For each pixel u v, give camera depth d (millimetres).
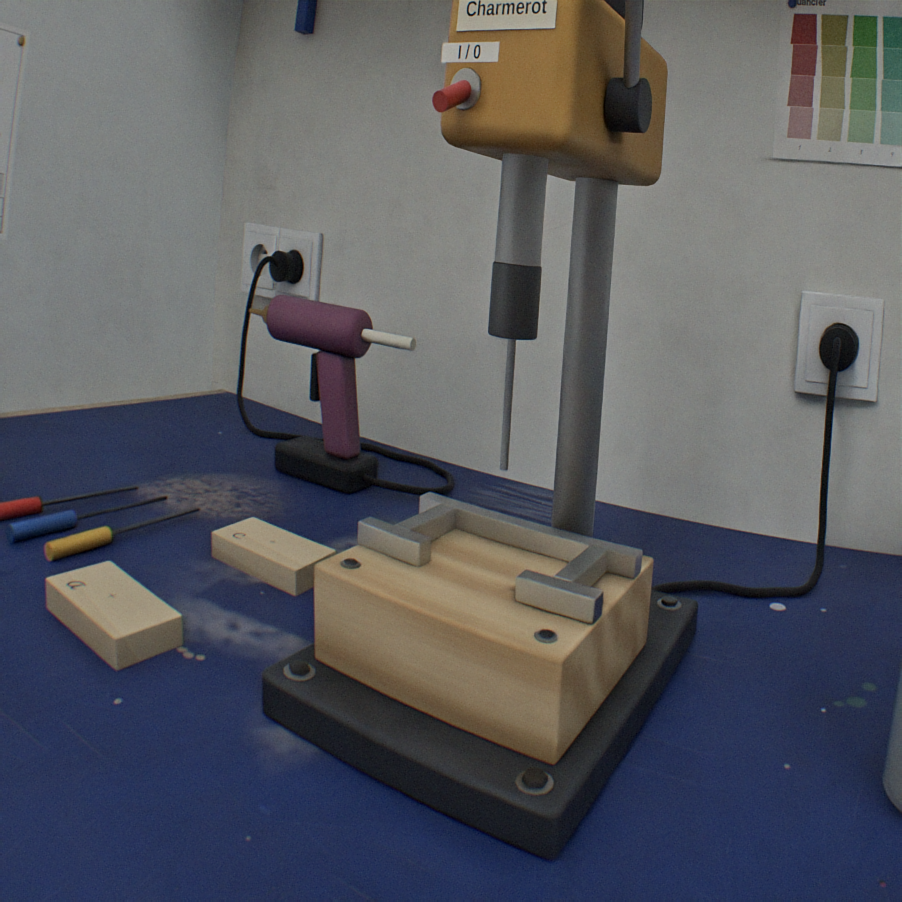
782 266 740
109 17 830
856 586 599
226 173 1039
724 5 780
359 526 399
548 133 375
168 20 923
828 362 672
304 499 665
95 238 830
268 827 261
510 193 405
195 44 973
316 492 689
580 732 337
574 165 436
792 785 336
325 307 734
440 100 370
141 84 889
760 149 756
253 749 309
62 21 763
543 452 820
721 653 481
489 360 853
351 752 313
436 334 881
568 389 501
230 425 847
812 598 575
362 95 948
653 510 770
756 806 320
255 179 1013
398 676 340
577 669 328
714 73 779
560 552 421
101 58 824
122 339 873
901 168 703
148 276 915
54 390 770
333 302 943
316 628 361
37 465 571
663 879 269
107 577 394
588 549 408
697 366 764
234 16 1040
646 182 512
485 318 858
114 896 213
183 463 683
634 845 290
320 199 963
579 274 503
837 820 306
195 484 637
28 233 735
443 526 434
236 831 254
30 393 737
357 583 353
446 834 282
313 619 452
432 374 880
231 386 1009
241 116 1034
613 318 801
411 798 302
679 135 789
